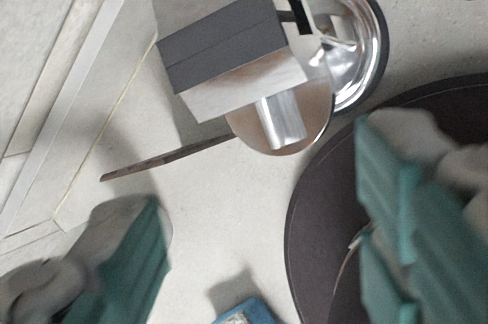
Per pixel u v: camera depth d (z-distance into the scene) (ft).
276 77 0.955
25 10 1.253
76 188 1.977
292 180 1.535
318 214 1.401
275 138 1.051
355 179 1.308
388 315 0.312
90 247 0.291
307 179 1.430
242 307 1.606
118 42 1.527
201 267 1.771
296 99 1.075
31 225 1.983
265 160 1.563
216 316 1.786
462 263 0.184
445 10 1.243
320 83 1.043
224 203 1.668
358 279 1.022
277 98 1.071
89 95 1.619
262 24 0.911
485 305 0.166
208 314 1.801
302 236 1.468
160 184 1.777
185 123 1.672
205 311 1.805
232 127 1.162
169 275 1.848
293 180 1.533
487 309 0.165
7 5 1.200
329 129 1.446
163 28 1.030
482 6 1.204
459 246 0.188
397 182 0.256
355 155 1.316
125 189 1.859
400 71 1.322
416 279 0.238
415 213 0.227
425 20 1.268
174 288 1.850
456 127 1.178
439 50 1.268
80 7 1.393
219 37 0.956
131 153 1.808
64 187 1.958
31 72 1.436
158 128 1.729
